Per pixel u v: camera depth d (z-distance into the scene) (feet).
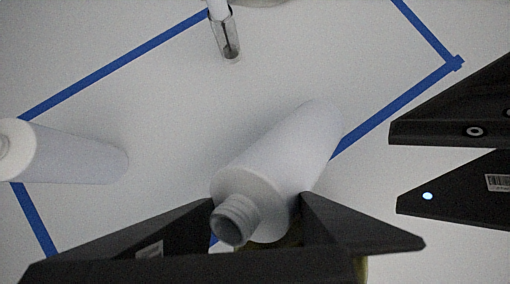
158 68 1.201
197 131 1.146
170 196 1.093
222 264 0.164
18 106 1.162
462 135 0.357
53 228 1.065
